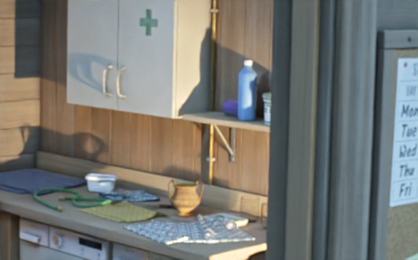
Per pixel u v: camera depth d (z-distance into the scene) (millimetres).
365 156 1794
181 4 4683
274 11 1798
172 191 5064
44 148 5743
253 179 4742
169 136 5081
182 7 4690
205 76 4836
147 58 4800
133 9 4837
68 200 4949
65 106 5592
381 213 1849
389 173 1863
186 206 4632
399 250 1912
